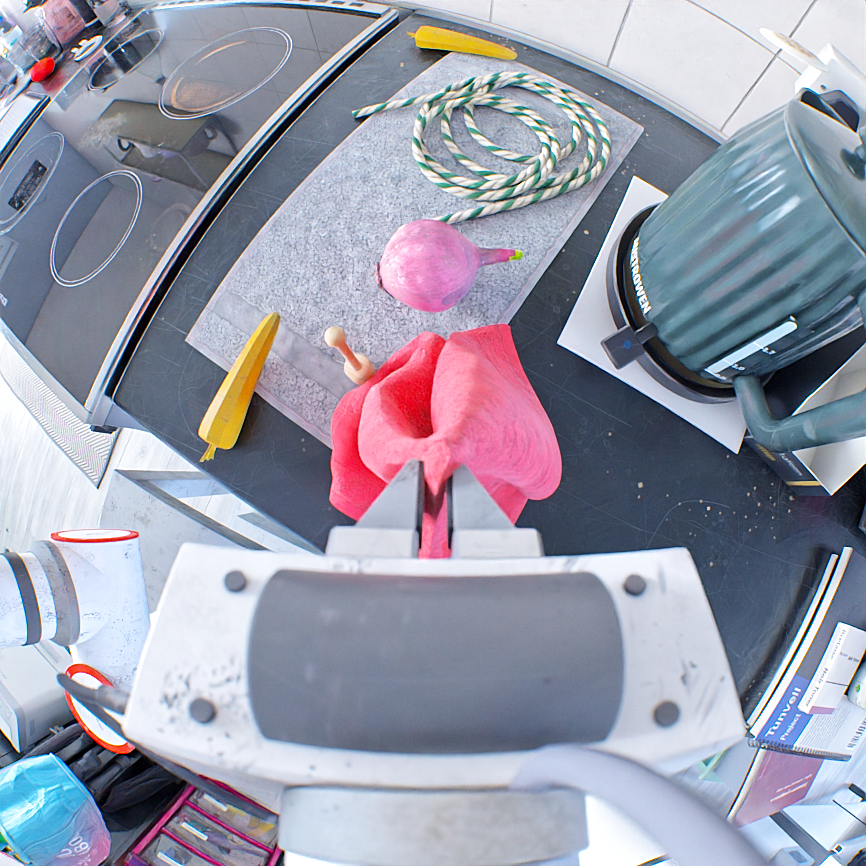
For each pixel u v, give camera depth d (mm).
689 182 253
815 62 158
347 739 66
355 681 67
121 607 372
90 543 358
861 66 157
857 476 358
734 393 341
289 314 375
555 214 382
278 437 369
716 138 396
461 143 391
